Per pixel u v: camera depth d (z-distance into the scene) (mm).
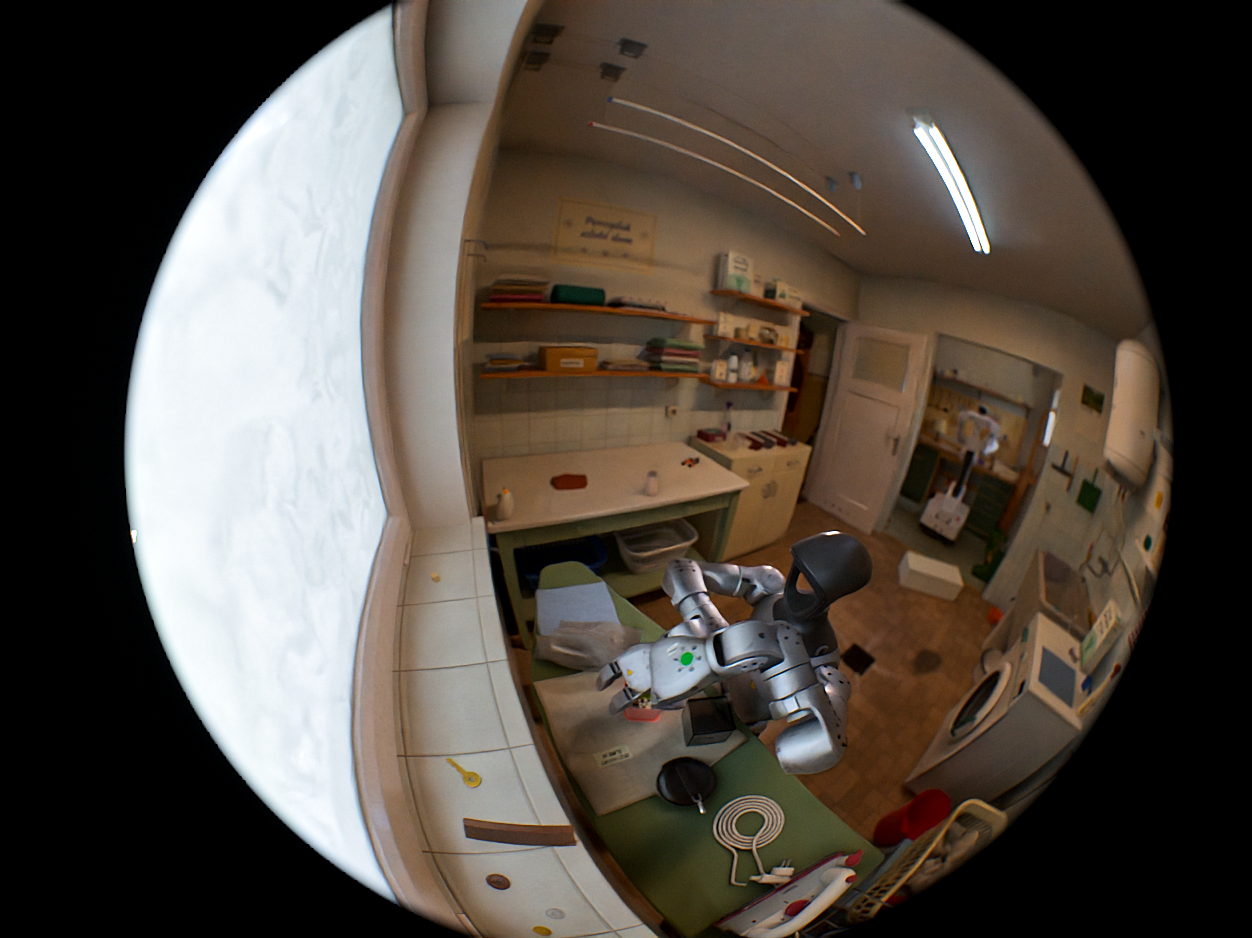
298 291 177
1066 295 594
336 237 226
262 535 132
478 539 680
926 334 2153
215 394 74
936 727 804
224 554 73
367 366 427
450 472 668
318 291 224
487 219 1210
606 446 2012
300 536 200
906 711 991
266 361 144
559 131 964
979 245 910
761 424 2600
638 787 349
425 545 618
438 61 154
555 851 139
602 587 856
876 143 650
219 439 84
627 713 482
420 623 424
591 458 1821
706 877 160
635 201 1500
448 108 318
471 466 1081
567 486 1457
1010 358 2310
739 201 1701
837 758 189
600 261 1568
